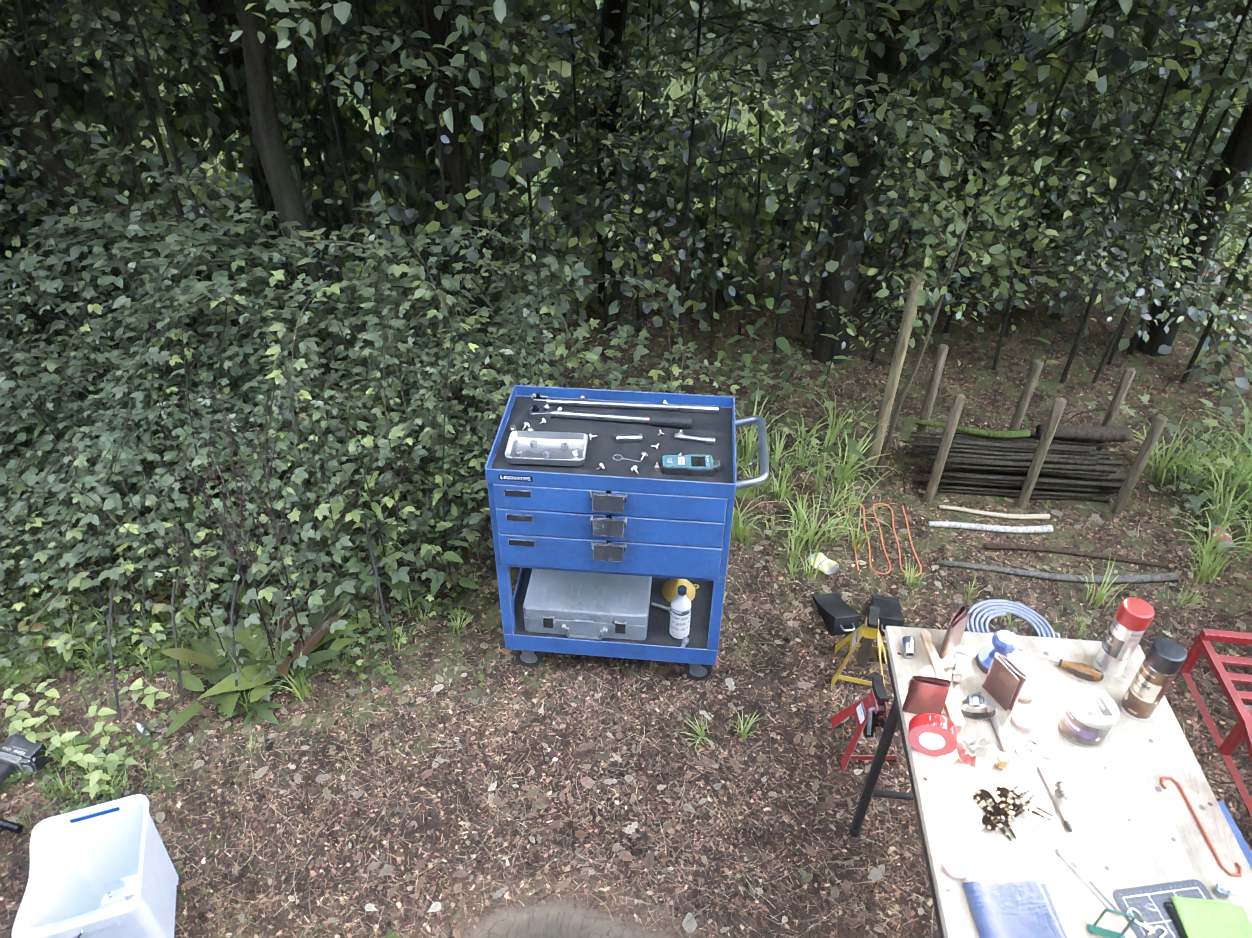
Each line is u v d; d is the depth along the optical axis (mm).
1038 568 3499
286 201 3880
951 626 2033
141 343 3182
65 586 3044
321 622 3009
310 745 2851
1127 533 3669
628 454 2636
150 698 2922
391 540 3237
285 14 3953
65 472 3428
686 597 2906
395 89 4390
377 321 3376
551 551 2683
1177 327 4738
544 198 3793
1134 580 3213
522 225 4464
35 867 2177
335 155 4496
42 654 3108
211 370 3386
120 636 3042
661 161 3357
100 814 2301
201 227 3798
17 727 2737
